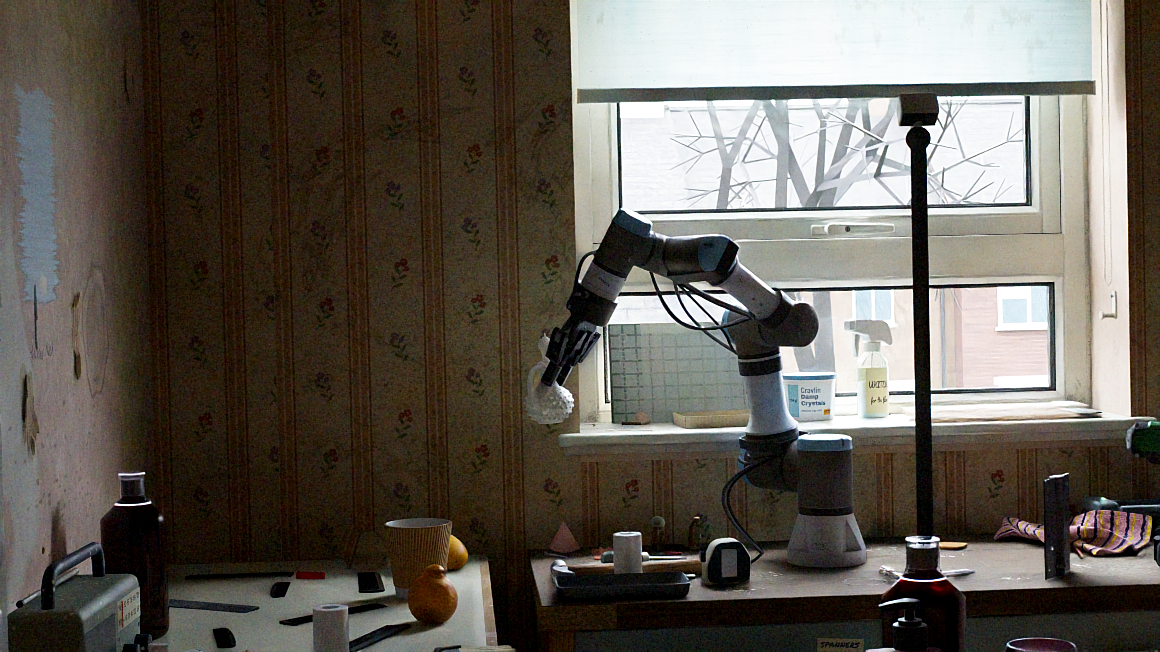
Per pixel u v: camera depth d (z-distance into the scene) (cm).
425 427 311.5
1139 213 319.2
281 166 308.6
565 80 311.6
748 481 301.8
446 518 312.2
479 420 312.1
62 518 237.3
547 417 286.5
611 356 333.6
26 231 221.1
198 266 308.1
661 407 331.4
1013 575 274.8
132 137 296.5
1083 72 325.8
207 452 309.0
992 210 340.3
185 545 309.2
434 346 311.2
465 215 311.0
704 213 337.1
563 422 313.1
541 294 312.3
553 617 258.9
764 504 316.0
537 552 308.5
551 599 263.8
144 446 300.3
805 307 287.5
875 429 313.8
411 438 311.4
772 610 261.0
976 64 324.4
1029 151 341.1
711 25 320.9
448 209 310.8
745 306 285.0
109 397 271.4
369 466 311.0
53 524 231.9
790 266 335.7
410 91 309.8
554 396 286.1
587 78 319.6
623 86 320.1
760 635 263.7
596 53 319.6
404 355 310.9
